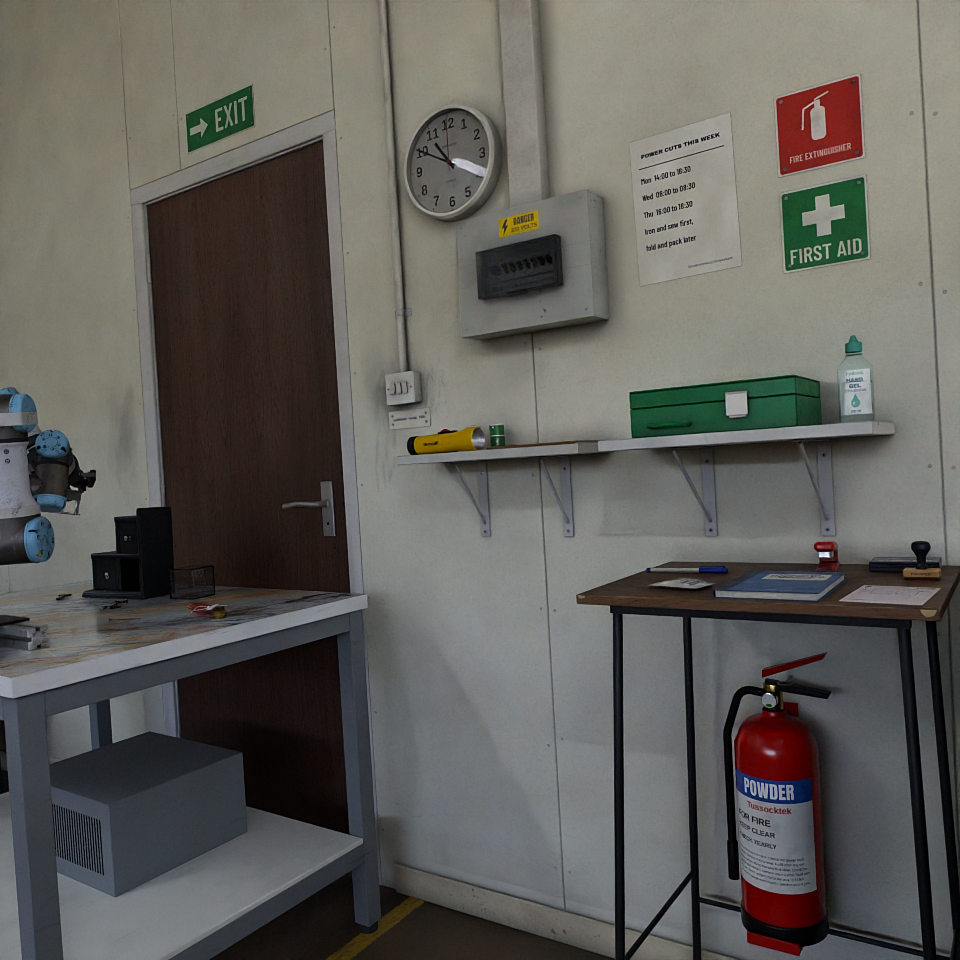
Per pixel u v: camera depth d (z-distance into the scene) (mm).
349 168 2134
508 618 1927
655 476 1711
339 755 2273
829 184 1498
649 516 1722
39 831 1330
